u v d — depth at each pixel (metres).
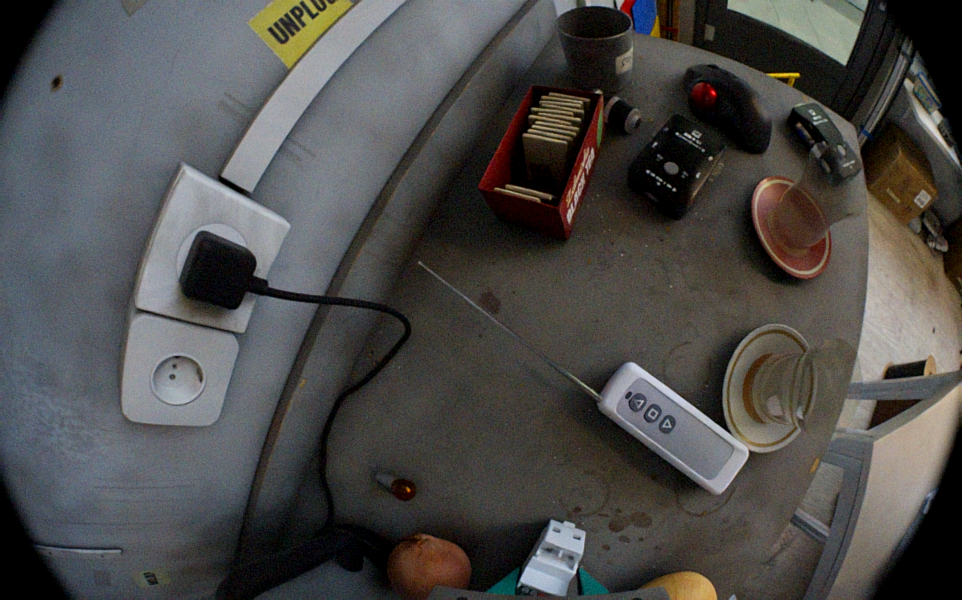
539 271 0.277
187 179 0.111
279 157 0.188
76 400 0.084
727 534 0.146
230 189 0.149
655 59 0.280
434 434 0.274
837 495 0.415
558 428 0.236
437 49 0.249
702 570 0.142
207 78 0.115
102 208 0.089
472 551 0.228
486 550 0.224
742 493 0.153
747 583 0.491
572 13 0.251
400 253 0.318
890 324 0.446
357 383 0.316
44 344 0.059
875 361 0.476
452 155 0.315
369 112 0.232
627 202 0.259
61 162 0.051
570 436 0.230
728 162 0.224
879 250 0.528
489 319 0.283
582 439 0.226
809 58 0.524
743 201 0.212
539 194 0.235
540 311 0.267
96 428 0.099
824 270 0.161
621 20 0.232
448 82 0.283
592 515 0.203
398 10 0.193
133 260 0.119
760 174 0.206
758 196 0.196
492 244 0.301
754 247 0.200
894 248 0.461
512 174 0.292
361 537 0.250
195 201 0.120
